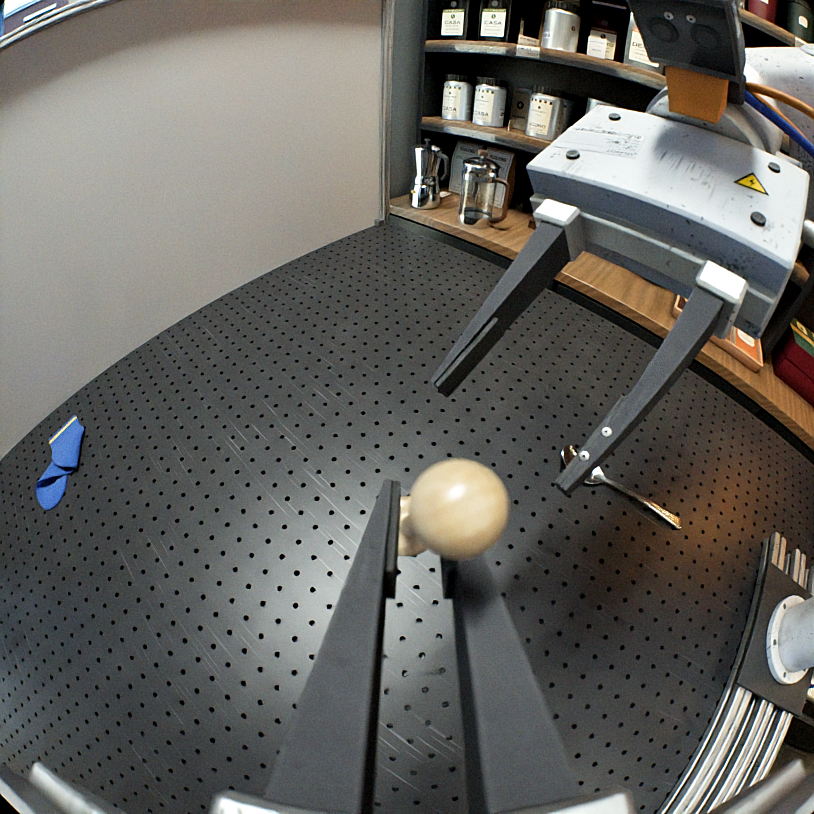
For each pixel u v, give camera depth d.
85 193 0.340
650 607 0.318
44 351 0.399
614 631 0.305
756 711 0.180
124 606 0.285
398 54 0.741
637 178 0.101
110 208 0.390
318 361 0.558
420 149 0.868
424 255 0.790
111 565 0.313
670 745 0.201
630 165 0.104
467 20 0.627
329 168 0.688
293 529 0.377
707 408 0.524
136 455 0.418
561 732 0.237
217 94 0.408
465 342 0.124
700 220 0.084
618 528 0.389
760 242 0.071
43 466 0.380
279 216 0.670
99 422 0.448
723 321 0.090
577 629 0.311
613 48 0.529
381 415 0.488
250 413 0.479
